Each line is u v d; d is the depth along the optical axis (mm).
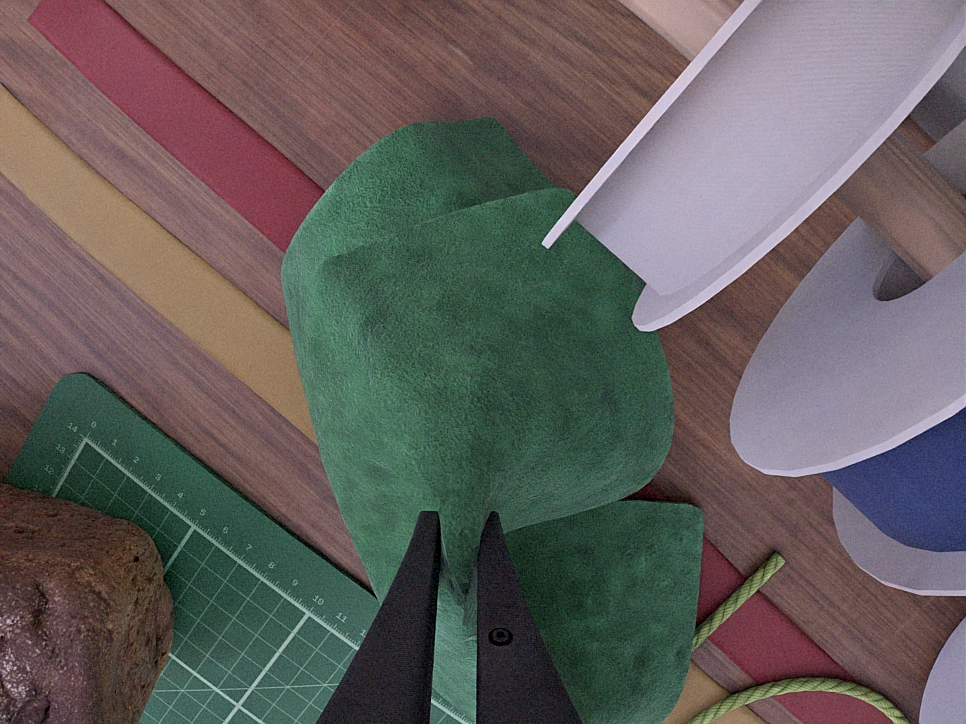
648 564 233
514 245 173
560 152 231
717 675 247
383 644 106
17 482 260
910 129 220
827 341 112
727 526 240
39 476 258
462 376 140
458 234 173
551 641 217
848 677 242
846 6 71
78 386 252
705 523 241
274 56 235
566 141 231
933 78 66
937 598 237
